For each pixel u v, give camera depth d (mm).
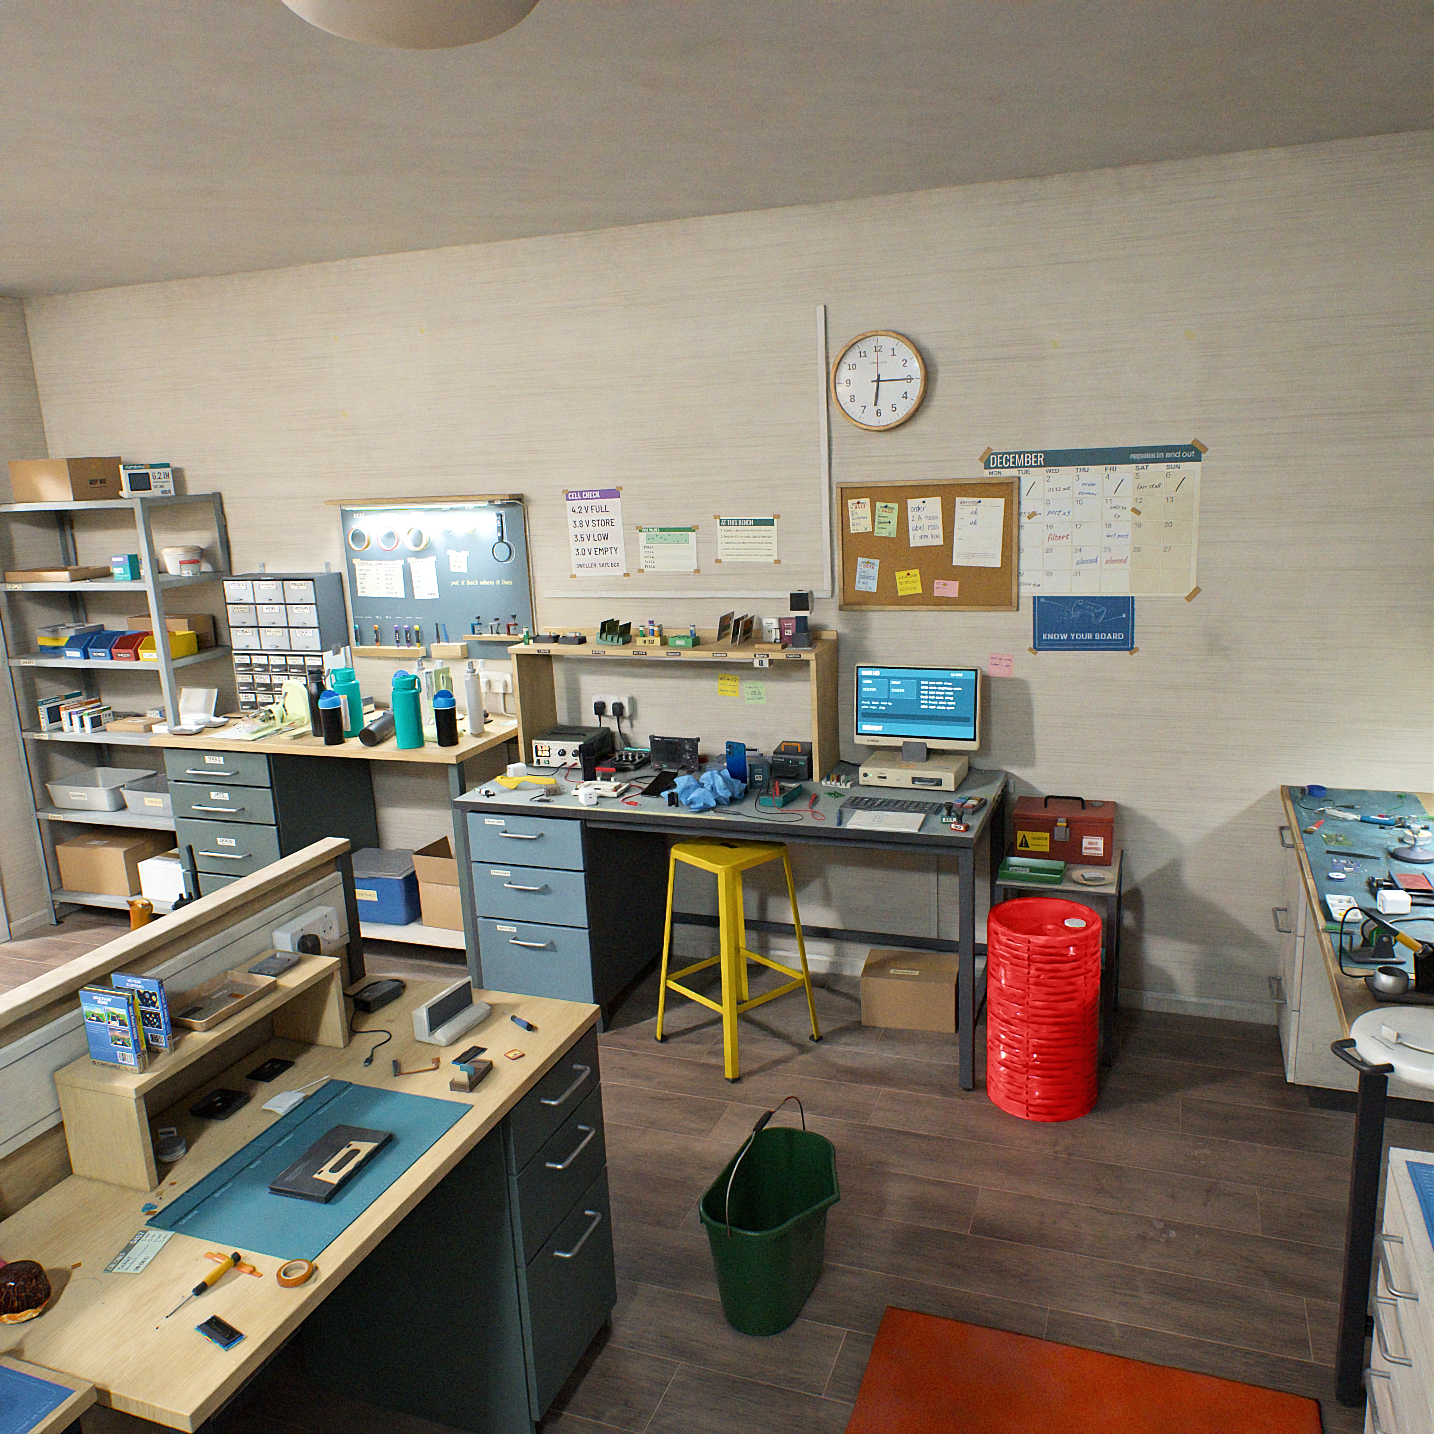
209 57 2109
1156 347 3415
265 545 4691
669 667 4191
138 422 4775
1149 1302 2569
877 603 3866
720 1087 3509
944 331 3610
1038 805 3703
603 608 4230
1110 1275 2657
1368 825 3155
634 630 4169
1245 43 2305
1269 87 2619
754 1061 3647
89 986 1875
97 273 4331
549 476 4187
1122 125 2891
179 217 3436
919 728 3735
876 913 4126
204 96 2329
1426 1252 1663
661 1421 2316
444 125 2612
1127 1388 2335
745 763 3677
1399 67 2514
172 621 4723
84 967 1943
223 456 4665
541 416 4145
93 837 5059
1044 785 3817
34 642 4953
